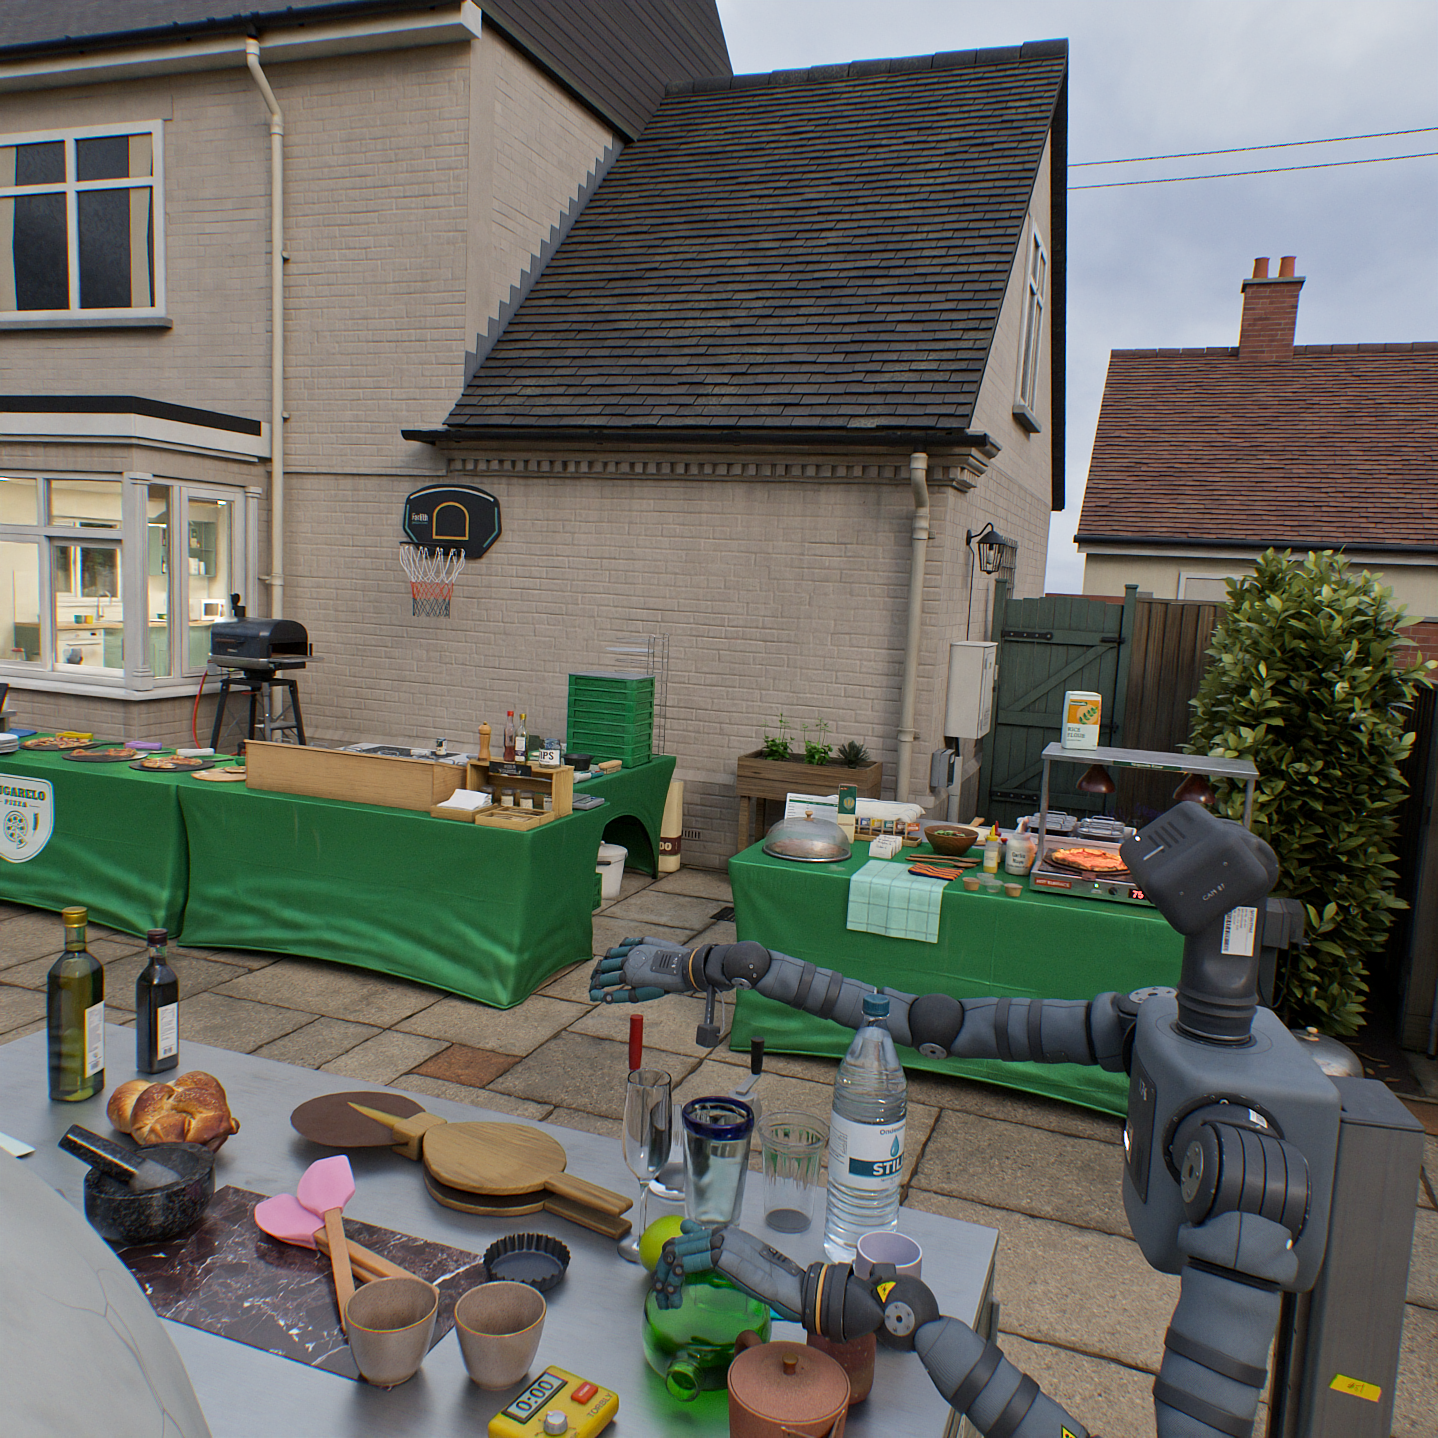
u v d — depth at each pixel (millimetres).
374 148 7859
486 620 7938
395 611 8179
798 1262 1431
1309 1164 1113
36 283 8969
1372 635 4951
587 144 9047
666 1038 4694
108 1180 1439
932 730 6986
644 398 7295
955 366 6801
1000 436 8423
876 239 7874
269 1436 1113
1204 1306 1006
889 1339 1057
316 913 5235
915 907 4272
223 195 8312
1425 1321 3110
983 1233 1517
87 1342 682
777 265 7939
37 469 7657
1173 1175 1133
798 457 6952
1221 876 1121
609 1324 1297
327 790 5309
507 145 8032
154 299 8597
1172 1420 986
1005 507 8997
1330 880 4868
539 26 8127
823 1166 3747
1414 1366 2925
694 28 10476
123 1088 1682
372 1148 1655
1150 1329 3005
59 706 7785
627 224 8746
